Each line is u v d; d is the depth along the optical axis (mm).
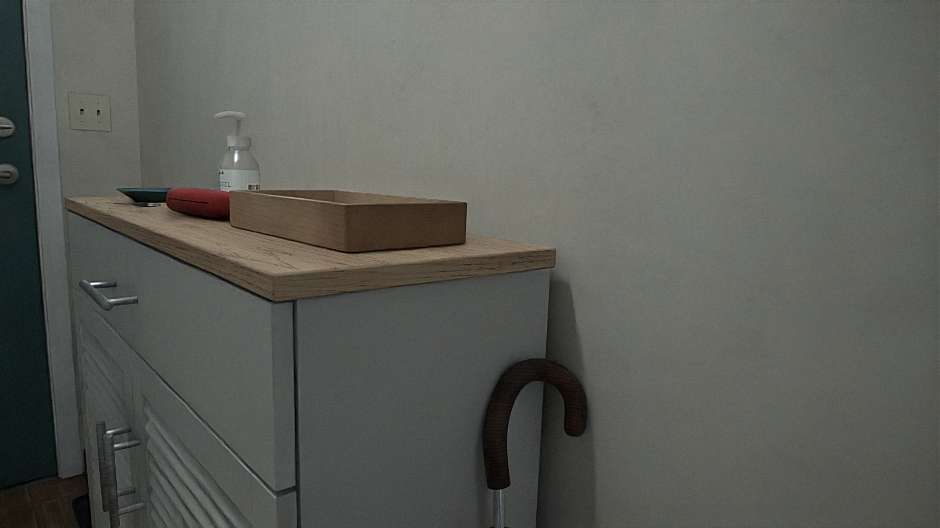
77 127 1859
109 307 730
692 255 543
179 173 1677
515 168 700
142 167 1981
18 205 1799
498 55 706
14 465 1882
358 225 544
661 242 565
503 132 710
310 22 1042
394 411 535
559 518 691
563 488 683
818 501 477
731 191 511
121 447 810
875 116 427
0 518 1724
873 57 425
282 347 456
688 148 538
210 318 553
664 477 583
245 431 508
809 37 456
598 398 636
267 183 1229
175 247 614
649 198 571
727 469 533
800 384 481
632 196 585
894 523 437
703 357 543
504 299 609
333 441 496
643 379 592
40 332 1882
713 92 516
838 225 451
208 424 597
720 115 513
